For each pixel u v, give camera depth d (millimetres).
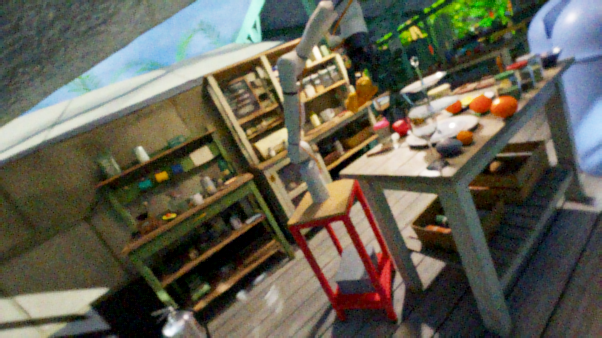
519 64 958
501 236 1037
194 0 2281
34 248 1728
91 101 2962
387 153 1094
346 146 2629
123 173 1808
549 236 1186
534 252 1158
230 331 1662
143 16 1925
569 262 1034
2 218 1643
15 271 1684
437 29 6480
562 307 904
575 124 1373
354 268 1297
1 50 1279
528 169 1152
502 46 2863
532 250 1165
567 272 1003
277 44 3134
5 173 1648
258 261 1992
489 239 1036
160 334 2019
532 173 1181
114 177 1783
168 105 2102
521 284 1050
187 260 1893
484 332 958
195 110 2201
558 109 1162
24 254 1705
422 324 1102
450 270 1285
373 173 958
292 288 1766
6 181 1647
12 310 1673
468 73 6057
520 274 1093
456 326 1026
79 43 1648
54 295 1780
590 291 905
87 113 2429
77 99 3311
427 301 1190
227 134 2324
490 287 843
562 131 1191
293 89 936
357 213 2313
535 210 1073
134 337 1984
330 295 1254
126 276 1978
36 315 1733
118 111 2125
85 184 1844
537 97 922
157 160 2067
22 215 1681
